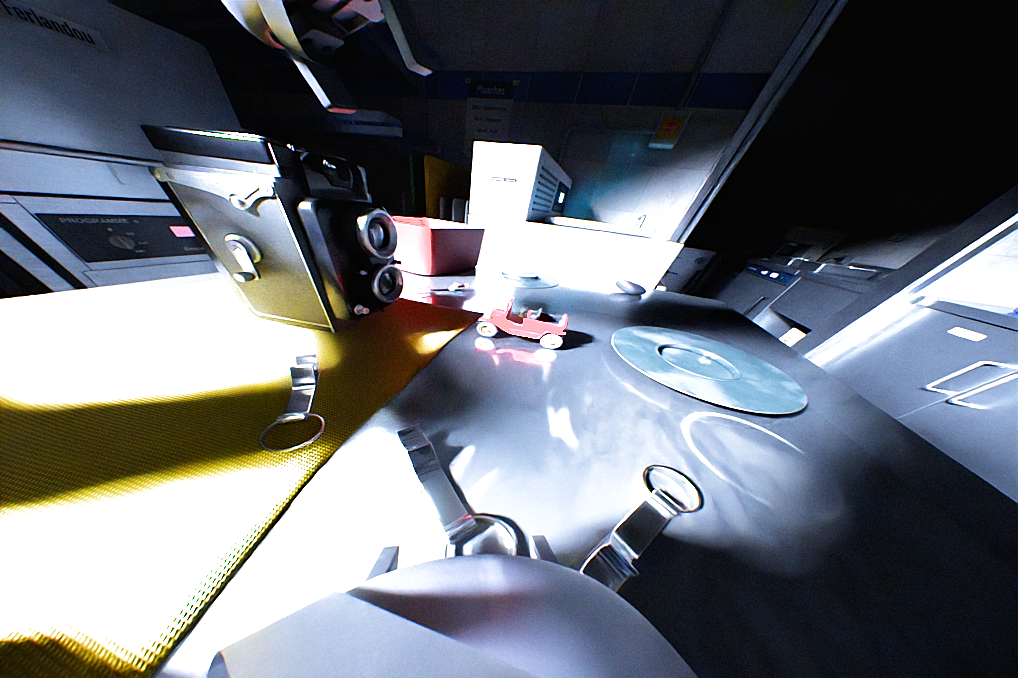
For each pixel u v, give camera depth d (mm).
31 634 62
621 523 99
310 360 157
